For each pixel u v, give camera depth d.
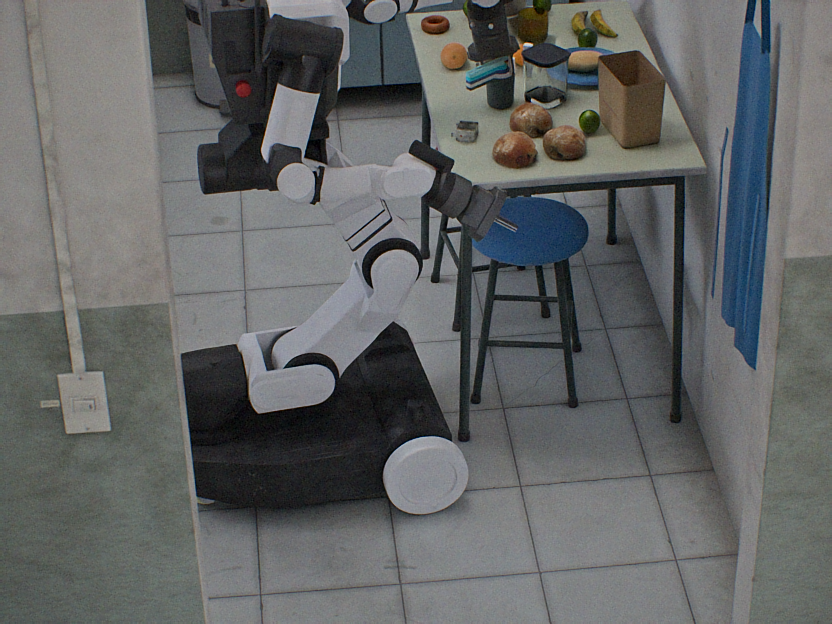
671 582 4.566
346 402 4.887
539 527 4.743
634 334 5.401
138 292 3.190
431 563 4.644
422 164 4.221
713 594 4.527
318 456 4.712
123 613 3.559
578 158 4.680
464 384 4.935
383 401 4.850
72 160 3.047
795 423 3.469
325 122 4.436
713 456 4.906
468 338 4.867
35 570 3.485
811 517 3.594
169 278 3.227
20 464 3.355
